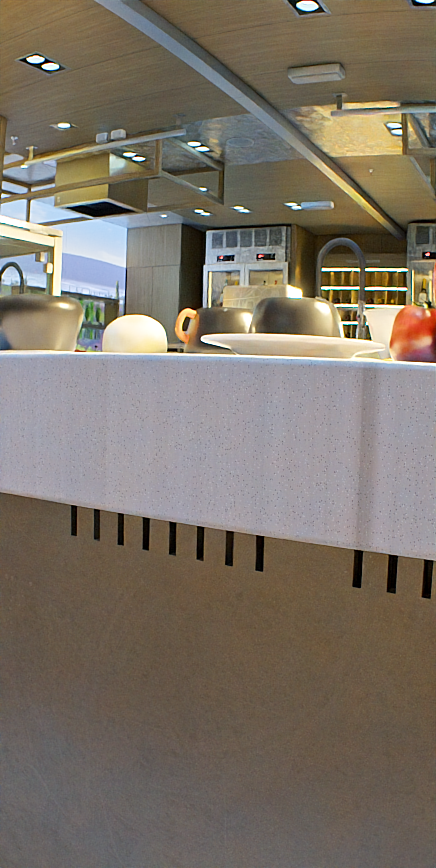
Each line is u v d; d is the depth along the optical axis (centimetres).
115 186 580.1
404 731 62.0
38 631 83.5
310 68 379.6
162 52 371.4
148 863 77.8
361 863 64.6
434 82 378.2
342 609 64.5
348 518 34.8
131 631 76.5
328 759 65.9
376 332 107.5
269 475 36.8
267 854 69.9
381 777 63.3
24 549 83.7
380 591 62.6
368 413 34.0
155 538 74.2
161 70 397.9
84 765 81.5
